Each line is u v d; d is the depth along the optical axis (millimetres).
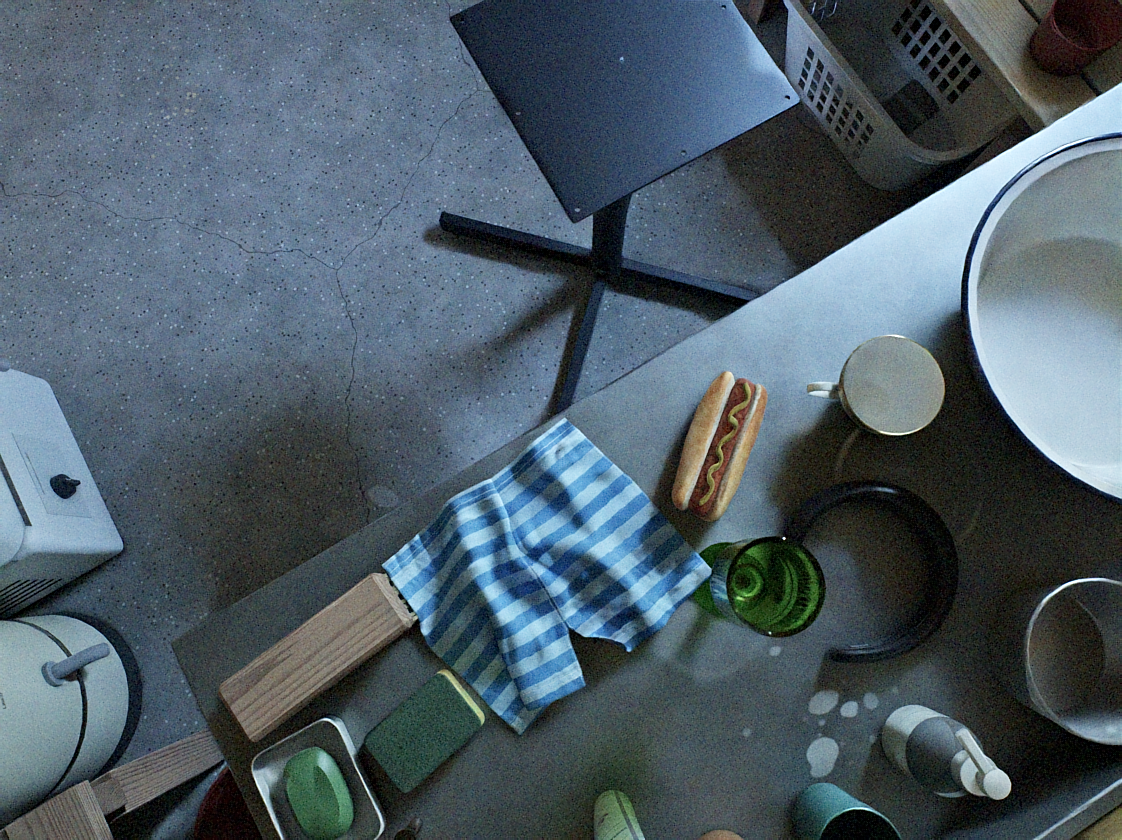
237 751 741
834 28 1796
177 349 1676
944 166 1728
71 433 1598
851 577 763
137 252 1722
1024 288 815
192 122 1783
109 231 1733
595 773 732
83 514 1472
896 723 705
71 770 1324
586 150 959
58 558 1389
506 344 1665
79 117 1791
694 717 740
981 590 758
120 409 1652
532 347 1663
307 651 707
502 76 981
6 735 1147
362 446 1627
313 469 1620
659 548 768
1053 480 777
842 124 1737
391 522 781
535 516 775
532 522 772
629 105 970
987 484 778
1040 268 819
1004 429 788
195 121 1783
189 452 1631
